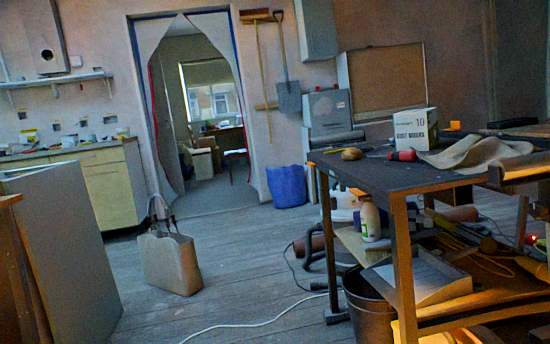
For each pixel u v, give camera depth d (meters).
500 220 2.422
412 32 3.712
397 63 3.367
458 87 3.866
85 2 3.216
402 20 3.680
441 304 0.886
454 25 3.772
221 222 3.281
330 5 3.234
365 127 3.715
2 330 1.334
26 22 3.072
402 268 0.805
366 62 3.324
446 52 3.795
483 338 1.271
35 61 3.117
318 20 3.235
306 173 3.582
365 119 3.392
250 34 3.469
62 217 1.514
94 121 3.353
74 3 3.204
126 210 3.030
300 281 1.981
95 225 1.816
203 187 5.065
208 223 3.309
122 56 3.320
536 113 4.511
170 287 2.056
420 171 0.876
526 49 4.513
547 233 0.706
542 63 4.329
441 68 3.809
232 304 1.845
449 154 0.943
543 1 4.233
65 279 1.431
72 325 1.411
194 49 6.931
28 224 1.277
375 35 3.657
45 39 3.051
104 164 2.952
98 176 2.962
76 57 3.226
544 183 0.685
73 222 1.598
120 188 3.000
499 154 0.844
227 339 1.561
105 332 1.662
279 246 2.518
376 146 1.291
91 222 1.778
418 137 1.142
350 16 3.594
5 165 2.840
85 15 3.229
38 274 1.278
